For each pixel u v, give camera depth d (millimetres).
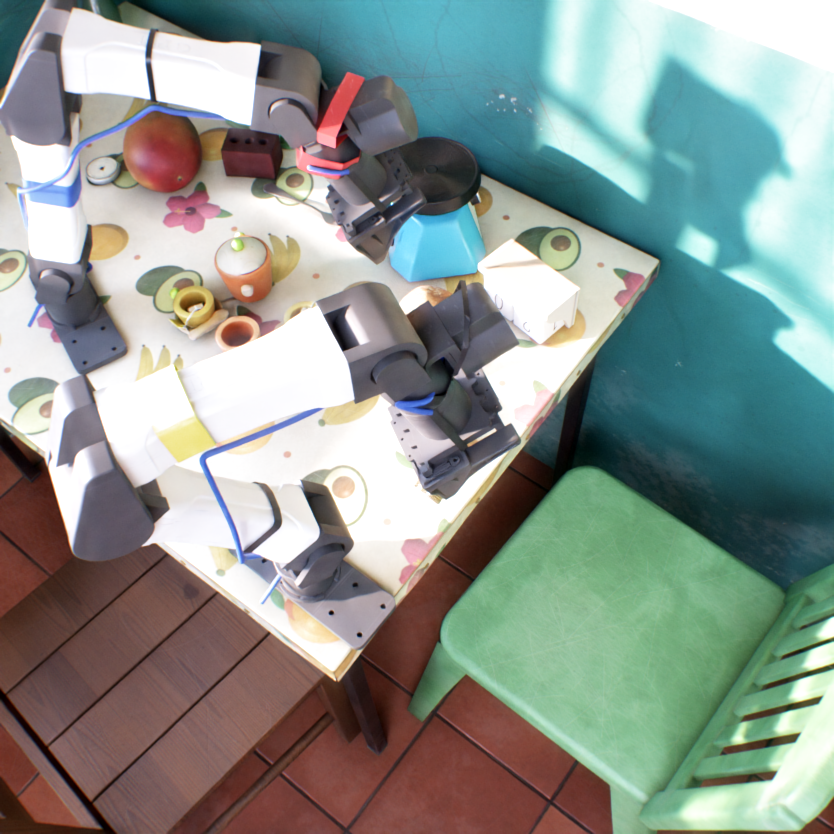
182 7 1576
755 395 1353
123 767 1227
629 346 1462
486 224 1303
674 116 1085
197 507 773
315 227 1316
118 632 1326
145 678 1289
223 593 1058
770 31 934
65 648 1317
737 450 1478
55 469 721
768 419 1374
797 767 866
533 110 1224
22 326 1247
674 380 1451
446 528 1062
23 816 1012
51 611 1348
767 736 1036
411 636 1761
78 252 1106
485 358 768
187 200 1356
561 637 1311
